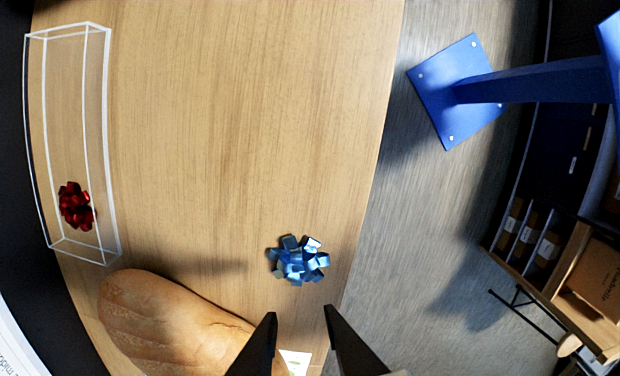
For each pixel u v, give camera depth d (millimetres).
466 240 1285
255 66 189
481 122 1057
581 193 686
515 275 973
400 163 1133
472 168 1146
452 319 1501
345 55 187
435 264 1330
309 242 230
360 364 84
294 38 182
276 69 190
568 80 432
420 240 1273
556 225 847
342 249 246
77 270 256
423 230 1253
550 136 857
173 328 198
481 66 969
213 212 230
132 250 244
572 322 615
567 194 753
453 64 970
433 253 1304
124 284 199
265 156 214
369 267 1319
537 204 952
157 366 201
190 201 226
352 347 97
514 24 900
